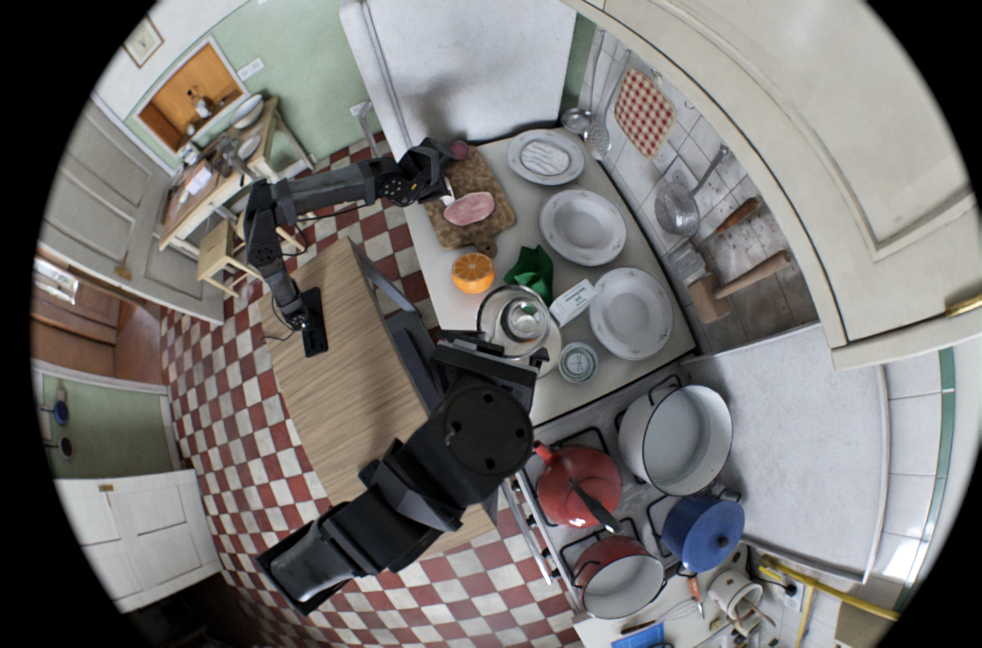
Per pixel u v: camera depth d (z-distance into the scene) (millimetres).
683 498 642
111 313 1353
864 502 196
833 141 80
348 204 1752
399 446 235
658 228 732
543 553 707
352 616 1195
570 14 460
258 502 1331
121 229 553
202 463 1338
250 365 1519
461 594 1293
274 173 1184
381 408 681
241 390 1482
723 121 161
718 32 106
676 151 530
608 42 499
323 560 170
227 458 1374
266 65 867
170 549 689
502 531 1392
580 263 727
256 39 656
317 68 1116
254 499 1333
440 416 166
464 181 792
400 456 193
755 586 434
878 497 165
